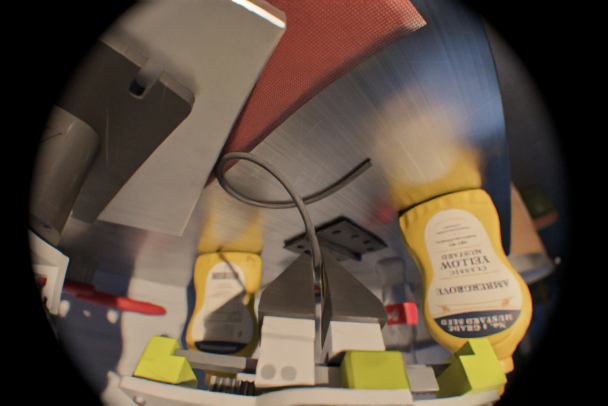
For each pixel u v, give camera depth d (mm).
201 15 81
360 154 180
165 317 468
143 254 336
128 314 417
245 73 104
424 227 235
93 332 360
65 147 95
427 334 1704
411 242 242
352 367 83
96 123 108
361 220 275
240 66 101
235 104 118
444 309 199
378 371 82
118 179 148
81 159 104
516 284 176
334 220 272
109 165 136
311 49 111
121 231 270
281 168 190
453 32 103
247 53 96
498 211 274
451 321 191
